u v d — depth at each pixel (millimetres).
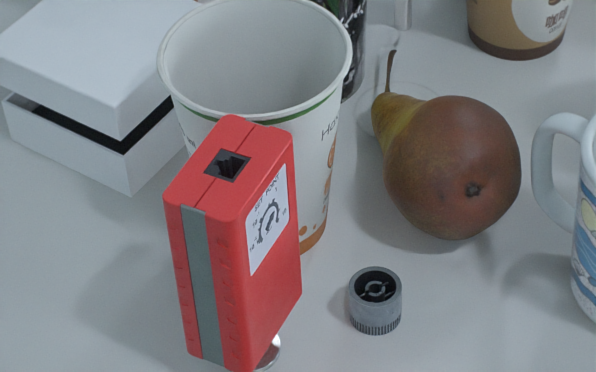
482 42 786
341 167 730
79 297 674
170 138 731
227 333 591
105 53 701
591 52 787
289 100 690
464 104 658
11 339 657
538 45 777
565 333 645
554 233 690
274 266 595
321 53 658
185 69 656
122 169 708
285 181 578
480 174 643
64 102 695
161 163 733
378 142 742
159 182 727
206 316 591
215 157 564
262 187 554
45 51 704
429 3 825
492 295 663
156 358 645
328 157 650
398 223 699
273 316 612
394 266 679
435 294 665
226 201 545
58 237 702
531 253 681
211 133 573
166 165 736
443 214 649
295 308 663
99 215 712
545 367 632
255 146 567
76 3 731
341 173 726
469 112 653
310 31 657
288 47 670
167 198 548
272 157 562
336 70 649
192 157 564
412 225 698
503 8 756
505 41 774
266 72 683
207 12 653
